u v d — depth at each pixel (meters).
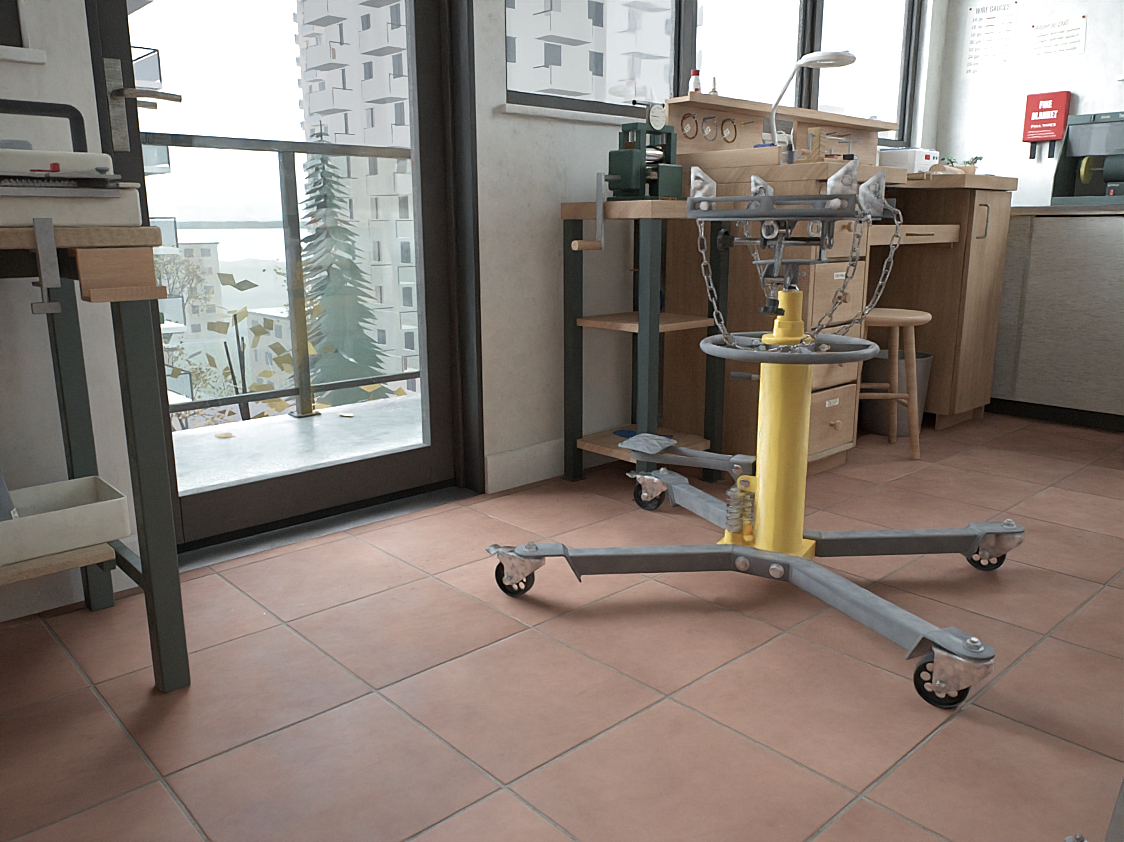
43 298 1.207
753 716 1.331
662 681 1.433
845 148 3.344
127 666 1.490
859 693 1.394
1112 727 1.298
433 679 1.443
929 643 1.398
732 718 1.325
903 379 3.013
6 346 1.605
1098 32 3.395
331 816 1.109
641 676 1.450
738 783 1.171
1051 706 1.355
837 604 1.563
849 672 1.460
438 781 1.178
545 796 1.146
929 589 1.789
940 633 1.368
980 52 3.721
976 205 2.965
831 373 2.532
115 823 1.098
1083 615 1.668
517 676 1.451
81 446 1.639
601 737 1.278
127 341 1.278
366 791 1.158
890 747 1.250
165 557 1.366
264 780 1.182
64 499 1.626
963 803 1.129
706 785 1.167
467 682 1.433
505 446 2.468
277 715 1.339
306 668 1.480
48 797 1.149
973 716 1.328
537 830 1.082
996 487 2.477
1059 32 3.492
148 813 1.116
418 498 2.386
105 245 1.220
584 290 2.580
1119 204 3.121
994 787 1.161
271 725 1.312
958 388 3.105
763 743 1.261
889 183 2.544
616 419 2.766
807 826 1.087
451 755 1.236
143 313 1.287
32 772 1.201
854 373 2.623
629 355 2.759
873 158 3.495
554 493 2.439
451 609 1.705
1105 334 3.062
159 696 1.394
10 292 1.596
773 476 1.717
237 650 1.544
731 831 1.079
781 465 1.706
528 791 1.157
